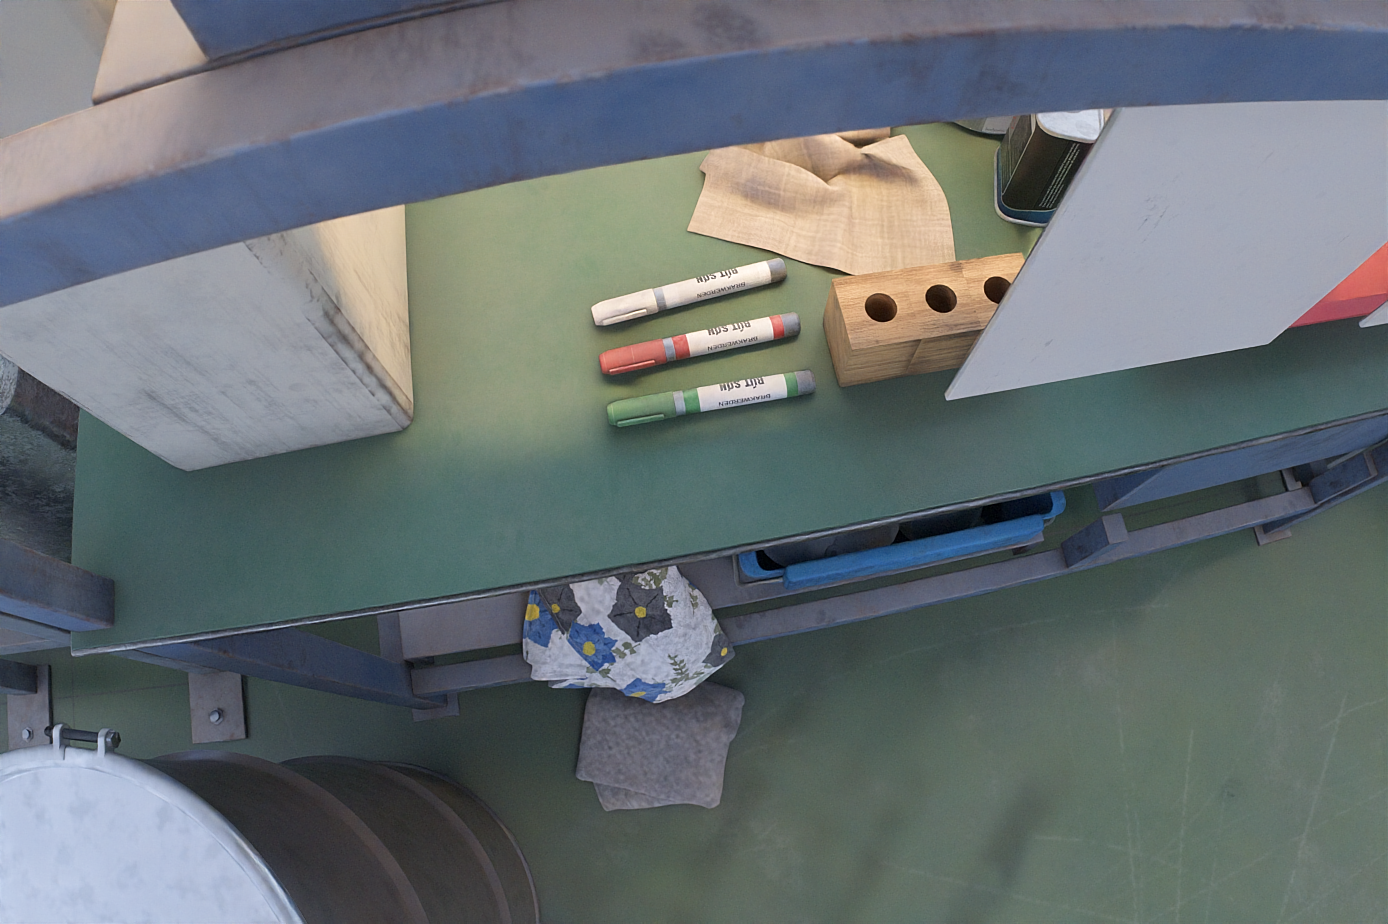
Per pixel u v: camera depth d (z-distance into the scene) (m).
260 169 0.184
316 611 0.539
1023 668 1.301
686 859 1.211
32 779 0.569
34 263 0.190
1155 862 1.192
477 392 0.590
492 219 0.636
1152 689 1.284
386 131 0.183
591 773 1.231
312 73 0.183
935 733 1.270
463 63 0.182
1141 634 1.315
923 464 0.572
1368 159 0.317
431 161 0.197
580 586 1.086
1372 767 1.224
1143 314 0.441
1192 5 0.192
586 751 1.240
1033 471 0.570
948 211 0.634
